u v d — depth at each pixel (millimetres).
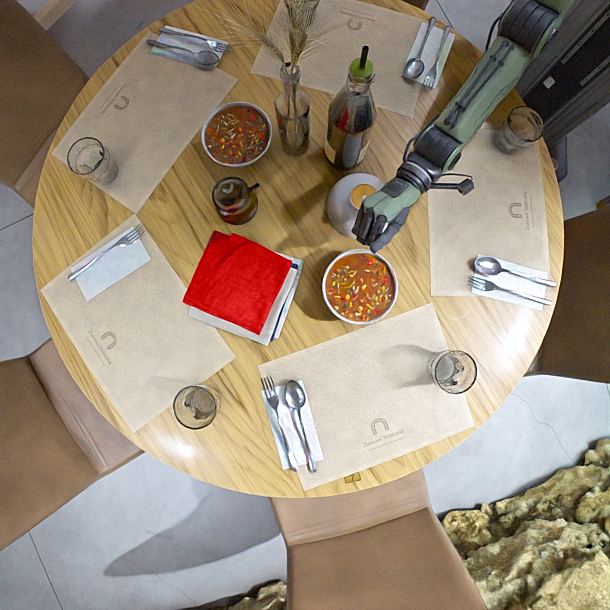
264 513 1533
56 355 1130
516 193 864
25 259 1606
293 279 831
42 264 850
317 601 886
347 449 823
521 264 853
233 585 1509
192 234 855
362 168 867
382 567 945
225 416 827
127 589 1503
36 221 857
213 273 837
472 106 684
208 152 806
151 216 858
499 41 667
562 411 1565
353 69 555
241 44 890
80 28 1691
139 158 868
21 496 872
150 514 1530
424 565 910
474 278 847
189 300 840
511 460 1550
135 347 837
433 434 825
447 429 826
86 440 1117
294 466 809
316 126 874
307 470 819
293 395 826
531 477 1545
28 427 1003
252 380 833
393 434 825
